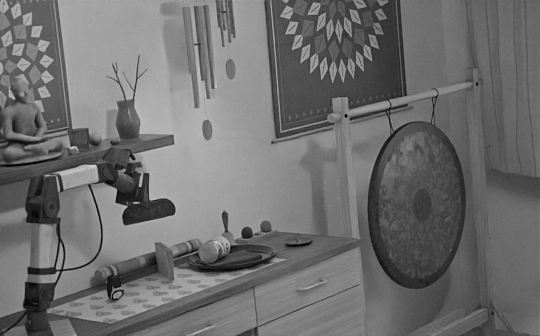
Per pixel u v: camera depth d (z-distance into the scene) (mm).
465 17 5856
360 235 5484
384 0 5557
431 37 5869
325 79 5246
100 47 4310
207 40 4417
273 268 4318
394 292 5693
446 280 6023
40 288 3690
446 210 5321
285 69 5045
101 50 4313
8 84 4004
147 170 4495
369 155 5519
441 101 5949
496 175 5893
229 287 4113
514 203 5854
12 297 4051
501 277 5973
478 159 5499
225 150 4806
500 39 5484
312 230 5227
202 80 4437
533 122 5429
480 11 5558
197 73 4678
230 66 4545
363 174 5489
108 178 3893
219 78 4770
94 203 4307
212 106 4744
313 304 4470
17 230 4059
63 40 4184
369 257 5539
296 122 5112
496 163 5675
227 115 4810
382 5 5547
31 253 3719
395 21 5622
